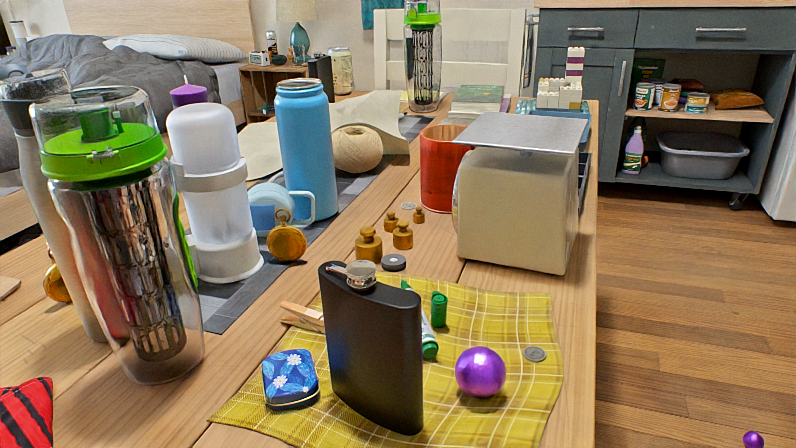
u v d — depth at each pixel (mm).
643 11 2121
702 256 2072
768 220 2323
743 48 2070
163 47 2820
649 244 2170
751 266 1996
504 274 627
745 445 1270
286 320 550
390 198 835
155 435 429
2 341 545
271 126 1219
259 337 537
